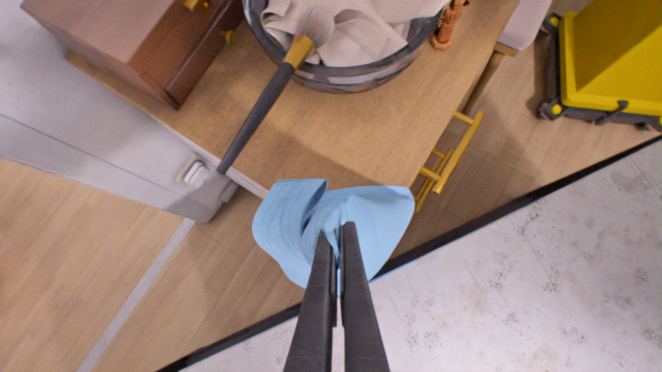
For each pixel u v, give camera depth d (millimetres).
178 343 1082
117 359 1081
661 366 358
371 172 396
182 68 395
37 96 465
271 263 1125
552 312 377
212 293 1113
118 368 1074
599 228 395
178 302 1112
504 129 1189
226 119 421
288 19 370
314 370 71
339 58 394
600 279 382
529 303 380
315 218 129
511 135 1182
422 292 389
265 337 387
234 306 1100
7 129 453
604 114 1089
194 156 864
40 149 509
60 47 458
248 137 276
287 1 377
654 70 910
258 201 1176
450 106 409
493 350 371
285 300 1096
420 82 419
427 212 1137
